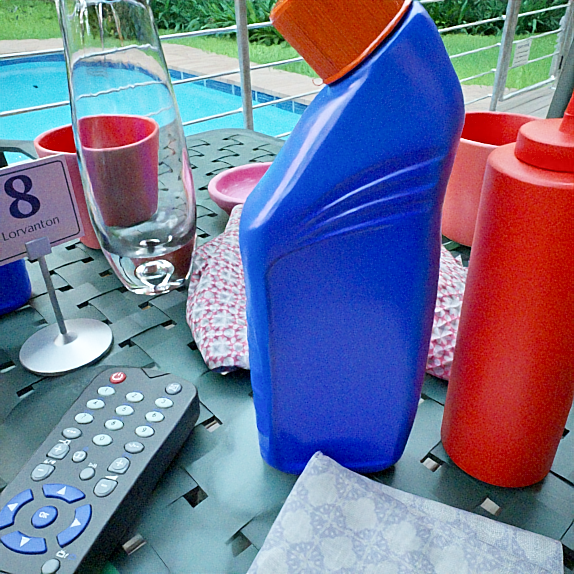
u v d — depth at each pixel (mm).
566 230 192
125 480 246
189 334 383
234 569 236
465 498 263
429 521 243
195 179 650
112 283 447
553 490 266
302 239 202
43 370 348
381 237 202
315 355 233
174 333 386
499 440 250
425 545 235
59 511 233
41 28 8489
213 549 242
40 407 323
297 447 263
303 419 253
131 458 256
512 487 269
